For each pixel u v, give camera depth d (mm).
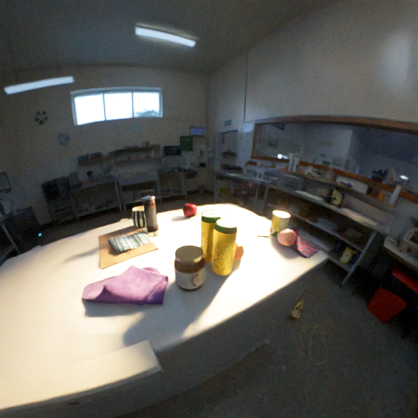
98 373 195
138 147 3141
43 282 358
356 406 565
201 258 330
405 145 2404
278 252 528
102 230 663
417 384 480
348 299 1398
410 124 529
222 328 327
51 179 2543
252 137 2660
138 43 1195
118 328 277
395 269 951
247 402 744
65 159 2494
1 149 1239
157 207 3808
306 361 927
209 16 777
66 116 1895
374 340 941
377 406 506
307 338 1084
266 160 2615
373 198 1180
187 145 3789
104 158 2957
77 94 1758
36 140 1799
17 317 241
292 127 4943
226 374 902
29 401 117
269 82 1654
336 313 1261
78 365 197
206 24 927
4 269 391
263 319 539
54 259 463
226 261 381
